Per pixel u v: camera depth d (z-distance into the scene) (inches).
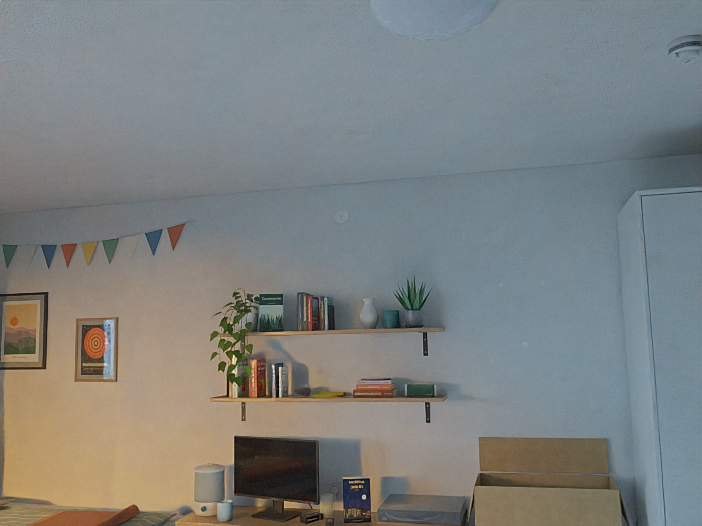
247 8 69.93
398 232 144.99
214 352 139.39
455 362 138.58
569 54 83.14
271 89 92.64
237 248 154.60
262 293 151.67
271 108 100.18
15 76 85.76
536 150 125.95
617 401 129.54
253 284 152.51
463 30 68.66
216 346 153.15
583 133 115.91
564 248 135.49
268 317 144.36
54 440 161.57
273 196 153.74
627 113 105.82
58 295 166.02
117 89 91.16
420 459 138.16
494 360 136.57
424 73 88.26
